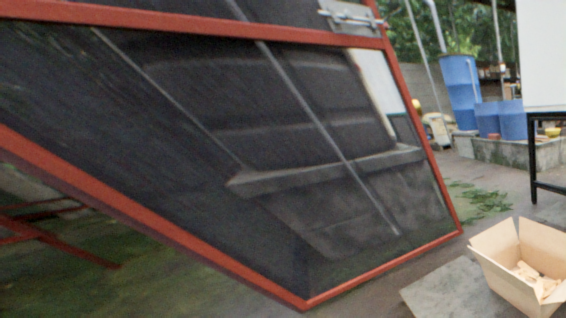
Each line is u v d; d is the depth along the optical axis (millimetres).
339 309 951
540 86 1109
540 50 1005
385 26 934
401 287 1043
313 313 941
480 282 1029
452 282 1043
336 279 968
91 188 480
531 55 1052
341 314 926
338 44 644
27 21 380
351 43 662
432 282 1053
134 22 436
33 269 1404
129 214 526
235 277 740
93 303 1091
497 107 2726
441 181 1103
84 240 1770
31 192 2097
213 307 1016
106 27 424
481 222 1565
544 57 1009
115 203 507
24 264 1482
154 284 1201
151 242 1631
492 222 1554
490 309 889
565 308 870
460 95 2937
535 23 955
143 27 444
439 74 4184
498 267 681
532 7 927
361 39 674
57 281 1293
